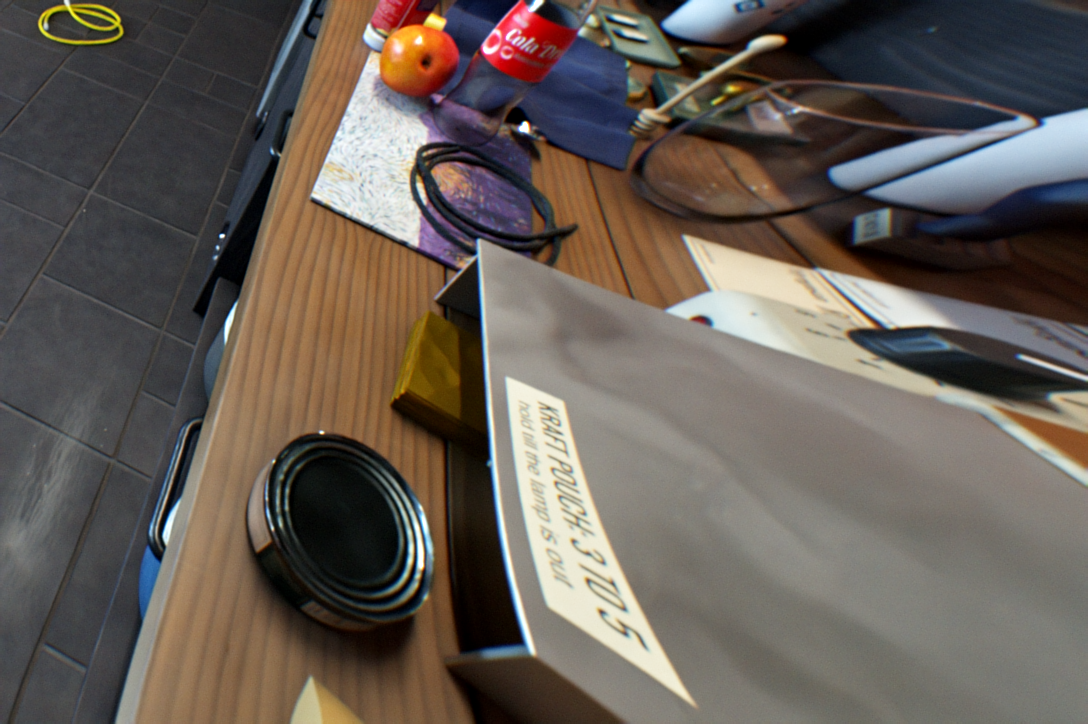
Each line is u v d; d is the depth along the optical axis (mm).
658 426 343
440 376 391
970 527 346
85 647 932
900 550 329
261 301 436
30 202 1540
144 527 926
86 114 1825
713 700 268
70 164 1662
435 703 294
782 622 294
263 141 1437
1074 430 394
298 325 427
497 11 815
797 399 376
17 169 1614
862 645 297
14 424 1150
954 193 628
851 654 294
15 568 989
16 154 1653
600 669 262
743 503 325
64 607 963
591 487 310
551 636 263
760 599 297
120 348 1298
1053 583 337
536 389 344
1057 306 570
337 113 617
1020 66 742
